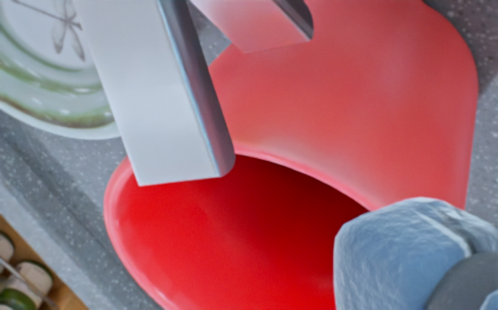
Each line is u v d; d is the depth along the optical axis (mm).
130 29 338
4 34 523
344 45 414
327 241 475
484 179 495
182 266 456
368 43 417
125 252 439
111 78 347
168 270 452
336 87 399
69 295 1498
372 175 380
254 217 475
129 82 344
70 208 607
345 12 428
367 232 143
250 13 378
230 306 459
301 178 488
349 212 480
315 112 389
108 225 431
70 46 515
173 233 454
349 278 145
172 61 335
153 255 448
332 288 462
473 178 497
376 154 386
